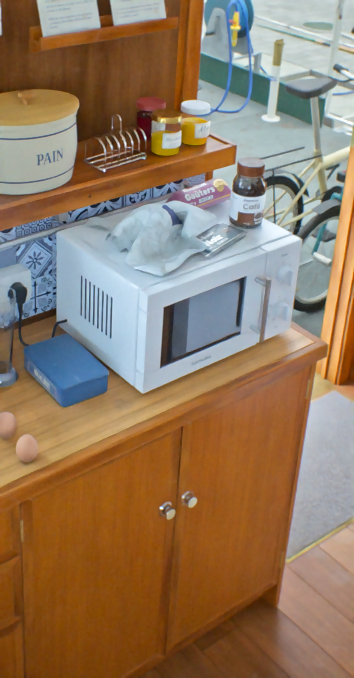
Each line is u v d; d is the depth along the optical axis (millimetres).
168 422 1929
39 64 2163
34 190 2037
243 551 2391
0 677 1966
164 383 2003
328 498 3020
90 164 2179
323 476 3113
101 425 1897
